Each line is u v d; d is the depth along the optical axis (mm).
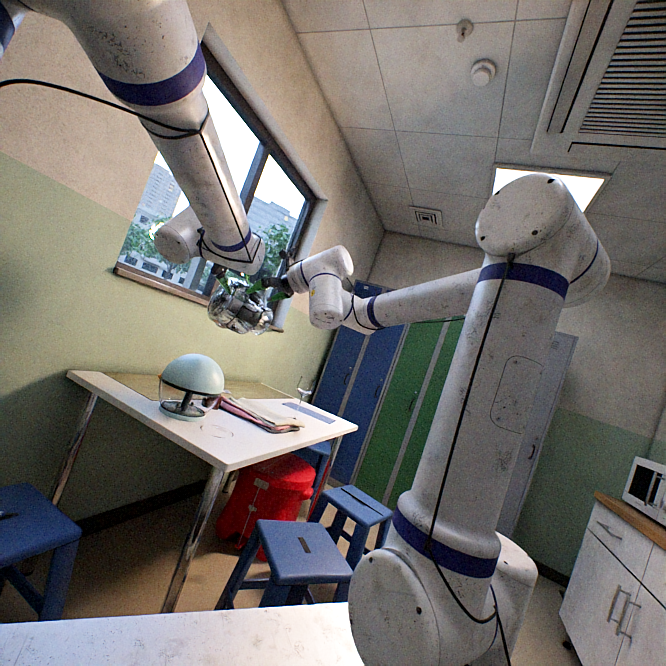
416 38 1424
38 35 851
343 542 2055
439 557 440
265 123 1715
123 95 395
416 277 3310
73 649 461
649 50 1144
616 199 1924
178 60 376
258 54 1455
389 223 3308
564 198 446
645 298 2639
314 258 1005
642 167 1653
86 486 1355
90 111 993
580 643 1599
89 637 483
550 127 1558
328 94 1916
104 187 1086
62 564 828
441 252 3262
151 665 476
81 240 1074
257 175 1800
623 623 1359
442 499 465
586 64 1261
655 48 1133
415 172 2346
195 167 523
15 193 903
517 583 534
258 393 1869
